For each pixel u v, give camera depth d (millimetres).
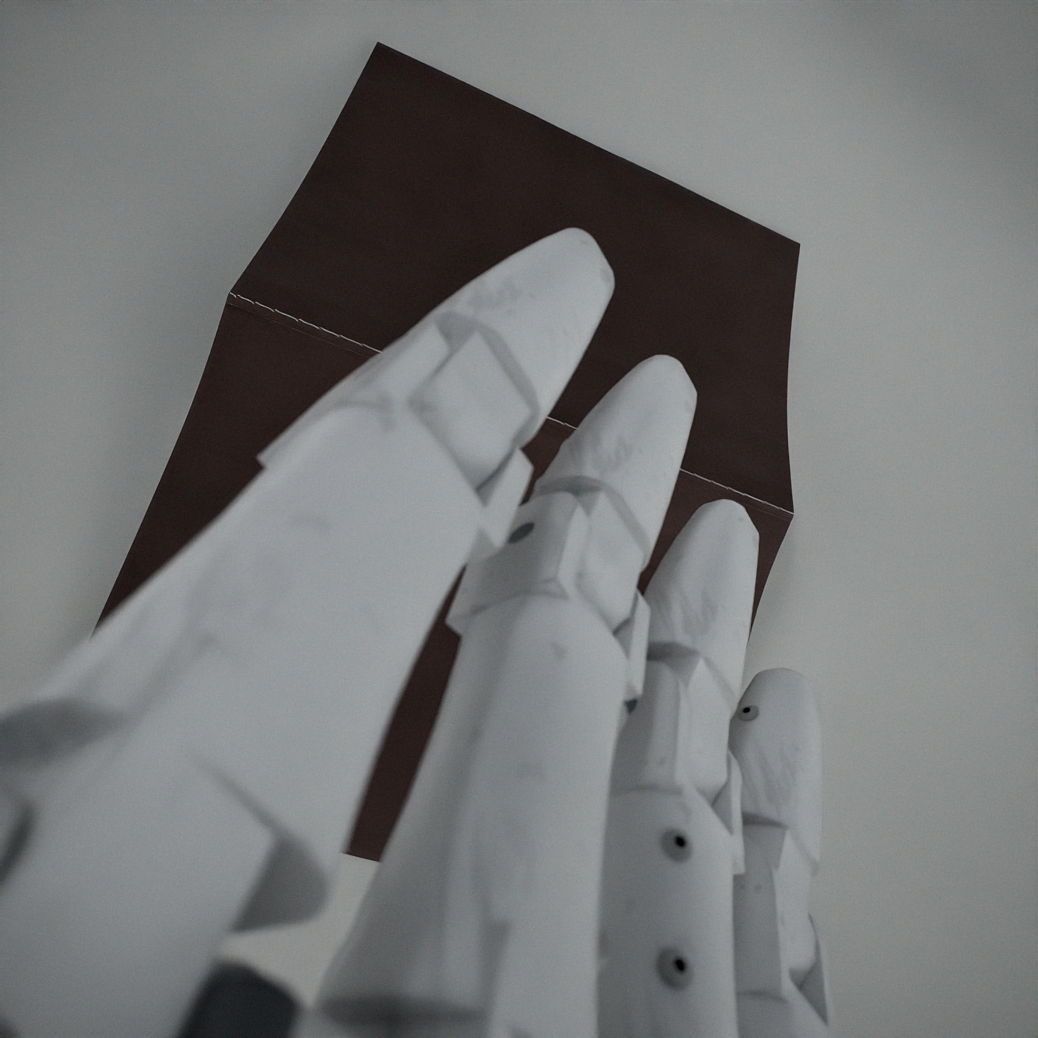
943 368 227
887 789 182
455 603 59
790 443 202
